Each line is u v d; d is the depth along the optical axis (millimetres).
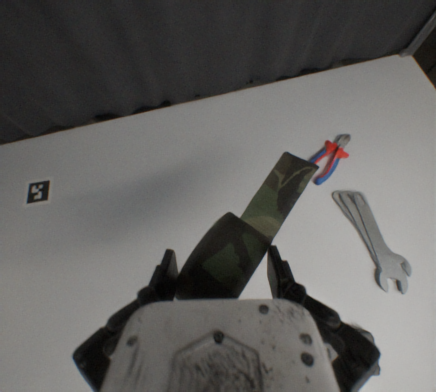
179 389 87
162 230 591
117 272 562
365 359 111
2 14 444
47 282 564
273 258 170
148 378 91
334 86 713
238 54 623
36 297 553
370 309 501
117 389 89
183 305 121
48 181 661
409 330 483
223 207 601
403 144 631
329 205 585
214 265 177
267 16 564
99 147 690
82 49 521
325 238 558
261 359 94
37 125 700
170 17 503
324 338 132
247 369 91
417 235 547
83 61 556
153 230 592
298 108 693
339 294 515
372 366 108
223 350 99
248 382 87
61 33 497
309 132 662
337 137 651
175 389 86
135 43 543
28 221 622
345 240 554
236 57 629
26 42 496
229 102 717
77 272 568
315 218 576
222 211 598
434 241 540
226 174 633
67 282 561
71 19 464
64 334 522
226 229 193
